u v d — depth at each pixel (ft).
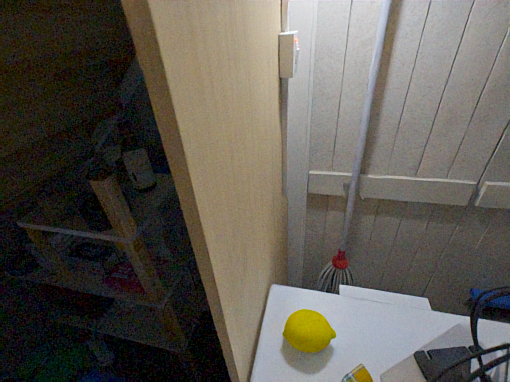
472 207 2.823
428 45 2.134
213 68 0.778
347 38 2.247
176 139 0.633
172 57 0.566
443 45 2.111
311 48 2.286
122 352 4.421
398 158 2.719
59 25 1.517
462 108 2.326
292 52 1.793
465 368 1.309
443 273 3.431
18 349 3.292
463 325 1.743
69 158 3.114
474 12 1.958
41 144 2.129
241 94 1.065
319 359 1.633
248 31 1.091
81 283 2.818
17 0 1.304
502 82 2.152
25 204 3.240
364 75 2.368
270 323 1.845
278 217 2.505
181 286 3.818
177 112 0.602
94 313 3.368
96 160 3.824
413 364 1.526
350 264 3.753
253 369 1.623
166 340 3.183
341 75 2.413
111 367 4.237
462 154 2.543
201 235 0.815
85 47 1.692
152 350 4.414
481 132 2.396
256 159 1.416
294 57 1.839
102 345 4.039
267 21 1.415
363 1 2.078
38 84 2.071
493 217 2.831
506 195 2.604
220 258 0.971
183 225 3.502
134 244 2.085
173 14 0.557
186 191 0.724
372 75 2.210
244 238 1.296
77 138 3.196
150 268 2.320
